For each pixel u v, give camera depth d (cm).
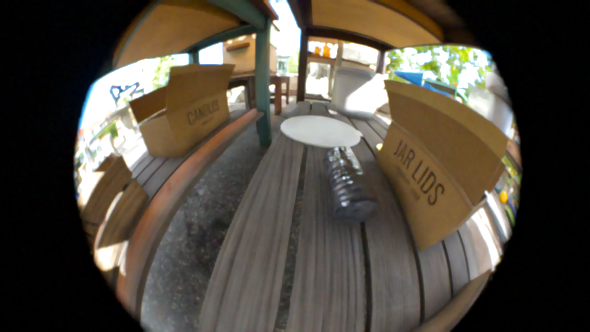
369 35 37.2
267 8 22.8
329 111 69.4
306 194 22.3
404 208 19.1
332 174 19.7
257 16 24.8
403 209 19.7
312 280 11.6
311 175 26.2
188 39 20.9
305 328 6.5
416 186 16.7
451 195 8.9
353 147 36.8
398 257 12.5
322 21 34.1
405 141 20.1
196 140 34.4
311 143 35.5
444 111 7.6
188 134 30.1
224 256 12.8
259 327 6.1
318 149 34.3
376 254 13.6
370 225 17.5
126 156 63.7
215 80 33.4
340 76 54.1
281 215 18.8
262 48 41.4
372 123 61.0
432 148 12.7
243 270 11.8
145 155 29.3
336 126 48.9
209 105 37.3
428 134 12.8
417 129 15.4
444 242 11.6
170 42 14.9
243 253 13.6
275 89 111.3
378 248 14.3
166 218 14.6
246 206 19.5
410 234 15.7
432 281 6.9
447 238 11.8
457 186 7.9
